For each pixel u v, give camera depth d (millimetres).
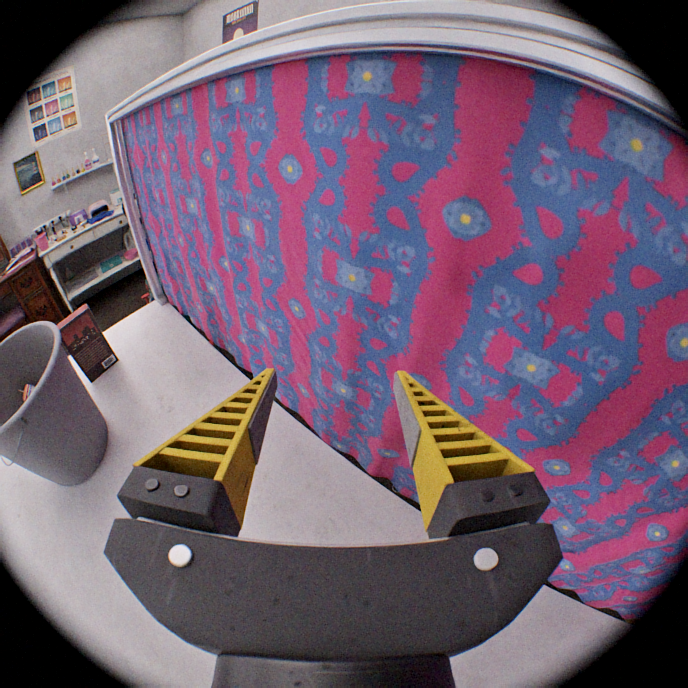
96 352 607
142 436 538
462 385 277
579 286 155
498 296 207
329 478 519
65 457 369
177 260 629
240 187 334
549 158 128
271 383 136
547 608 309
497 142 142
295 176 268
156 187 502
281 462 536
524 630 288
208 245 474
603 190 113
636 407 155
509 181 154
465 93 132
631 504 180
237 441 90
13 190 1124
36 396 290
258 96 228
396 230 232
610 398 169
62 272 1856
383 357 333
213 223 427
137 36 1144
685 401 121
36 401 297
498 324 217
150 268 789
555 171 130
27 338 397
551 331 186
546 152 128
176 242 584
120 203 1876
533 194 149
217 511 66
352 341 345
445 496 73
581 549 265
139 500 61
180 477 71
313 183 257
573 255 147
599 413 181
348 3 786
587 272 147
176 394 626
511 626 300
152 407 593
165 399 613
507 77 110
